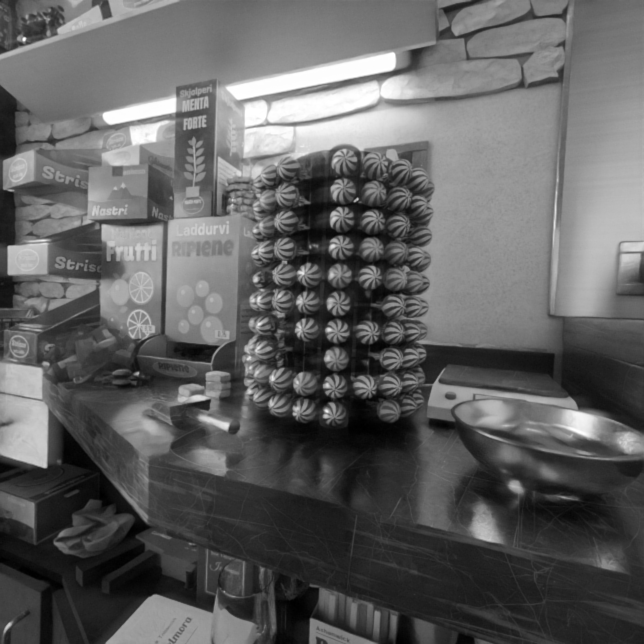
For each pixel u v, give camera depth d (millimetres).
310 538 237
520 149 584
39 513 751
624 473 219
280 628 577
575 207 555
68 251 667
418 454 314
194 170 624
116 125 880
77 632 575
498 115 594
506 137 590
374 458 302
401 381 354
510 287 592
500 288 598
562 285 563
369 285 333
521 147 583
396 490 250
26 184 642
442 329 631
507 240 593
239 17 567
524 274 585
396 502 234
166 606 589
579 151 552
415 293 398
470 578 202
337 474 270
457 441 349
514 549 194
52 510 776
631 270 525
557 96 564
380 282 336
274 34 582
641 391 329
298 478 261
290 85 680
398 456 308
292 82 674
